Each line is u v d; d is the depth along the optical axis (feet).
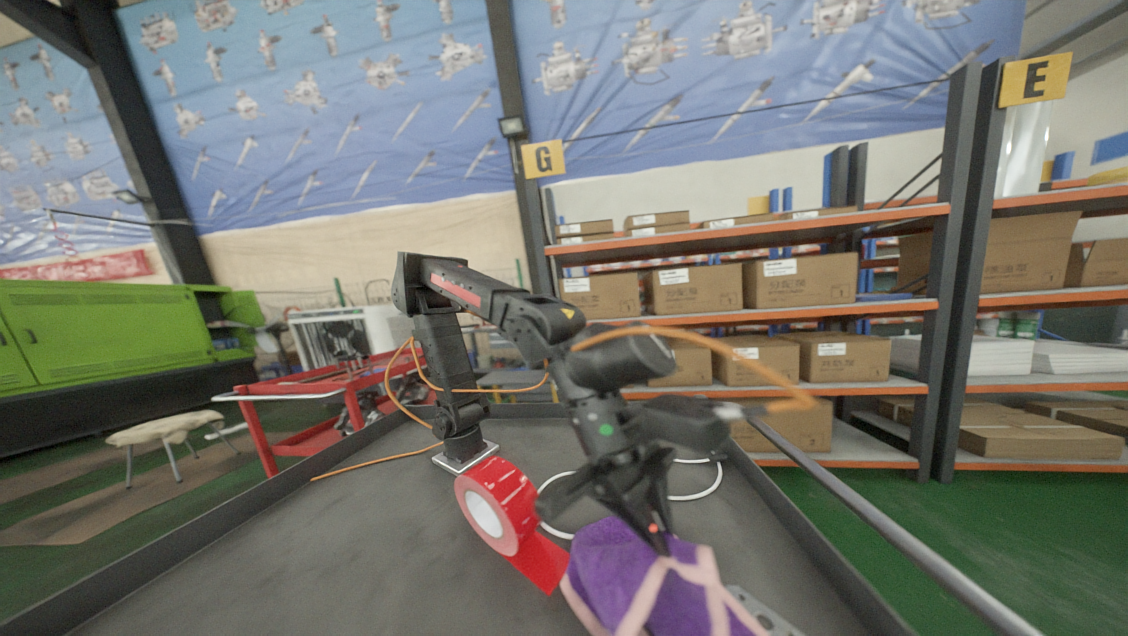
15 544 3.369
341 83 10.896
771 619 0.616
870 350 3.159
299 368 10.231
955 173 2.624
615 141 10.040
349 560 0.854
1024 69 2.395
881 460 3.287
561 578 0.748
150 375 7.501
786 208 5.292
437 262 1.049
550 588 0.723
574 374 0.656
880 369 3.184
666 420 0.496
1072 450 3.032
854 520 2.827
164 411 7.746
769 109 9.209
